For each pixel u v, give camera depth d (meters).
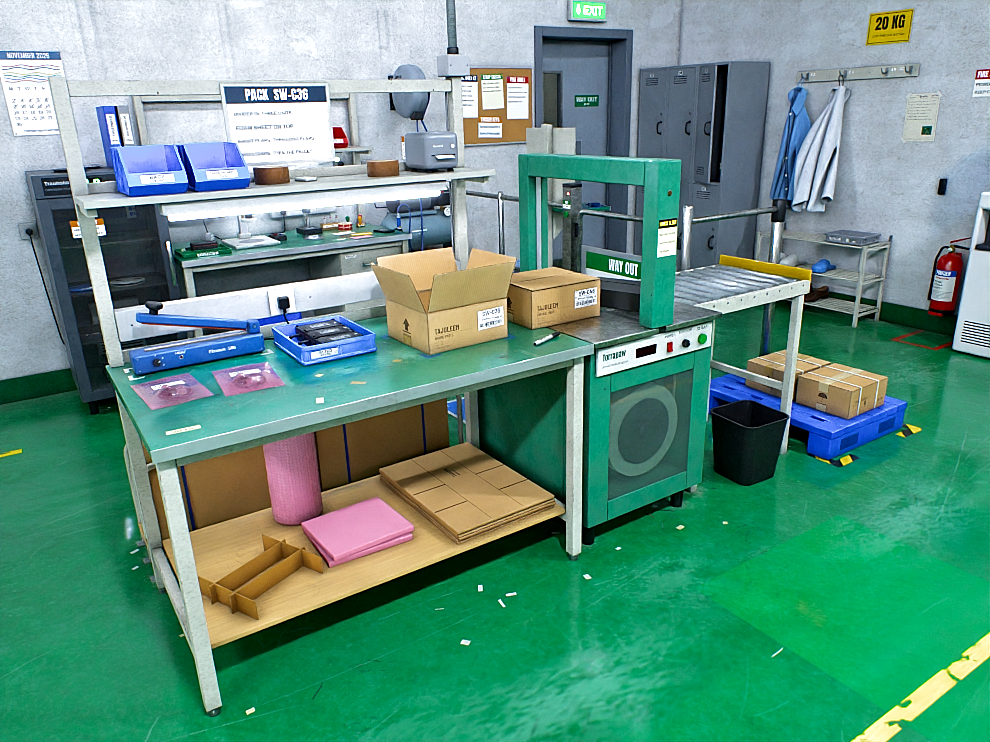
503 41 5.405
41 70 3.941
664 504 2.962
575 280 2.578
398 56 5.001
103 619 2.375
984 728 1.865
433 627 2.292
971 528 2.733
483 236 5.753
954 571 2.487
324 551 2.322
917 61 4.790
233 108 2.234
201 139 4.464
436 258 2.549
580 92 6.131
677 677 2.062
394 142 5.147
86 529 2.907
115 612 2.408
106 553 2.740
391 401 1.978
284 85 2.298
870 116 5.114
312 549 2.371
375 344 2.397
